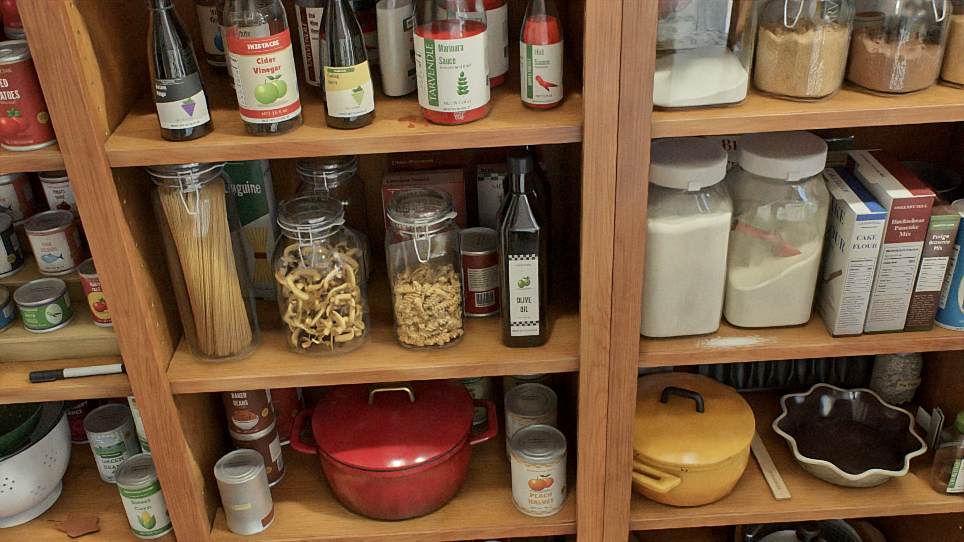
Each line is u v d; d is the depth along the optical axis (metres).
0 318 1.318
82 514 1.512
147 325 1.203
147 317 1.204
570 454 1.583
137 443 1.575
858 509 1.453
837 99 1.139
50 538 1.470
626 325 1.230
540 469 1.411
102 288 1.171
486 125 1.117
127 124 1.171
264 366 1.299
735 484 1.481
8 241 1.364
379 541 1.452
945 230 1.219
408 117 1.148
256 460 1.443
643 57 1.041
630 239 1.162
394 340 1.339
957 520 1.551
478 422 1.661
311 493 1.530
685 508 1.466
